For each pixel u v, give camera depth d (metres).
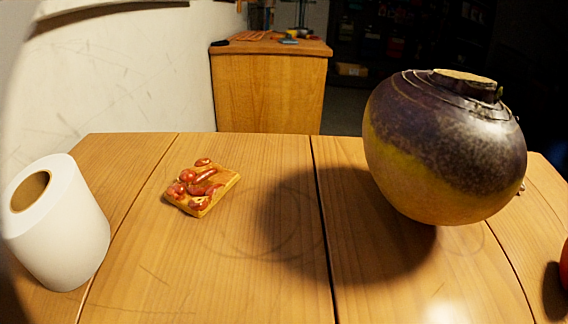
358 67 3.161
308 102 0.985
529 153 0.291
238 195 0.189
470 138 0.089
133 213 0.161
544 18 2.259
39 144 0.181
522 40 2.743
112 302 0.101
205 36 0.784
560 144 2.522
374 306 0.117
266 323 0.108
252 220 0.168
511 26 2.634
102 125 0.315
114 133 0.262
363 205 0.186
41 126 0.182
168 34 0.506
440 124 0.096
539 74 2.892
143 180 0.194
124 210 0.162
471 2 2.470
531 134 2.574
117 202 0.168
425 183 0.103
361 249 0.151
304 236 0.159
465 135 0.090
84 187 0.119
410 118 0.106
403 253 0.148
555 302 0.082
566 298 0.078
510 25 2.631
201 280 0.126
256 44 0.873
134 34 0.364
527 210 0.178
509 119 0.094
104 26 0.271
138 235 0.145
